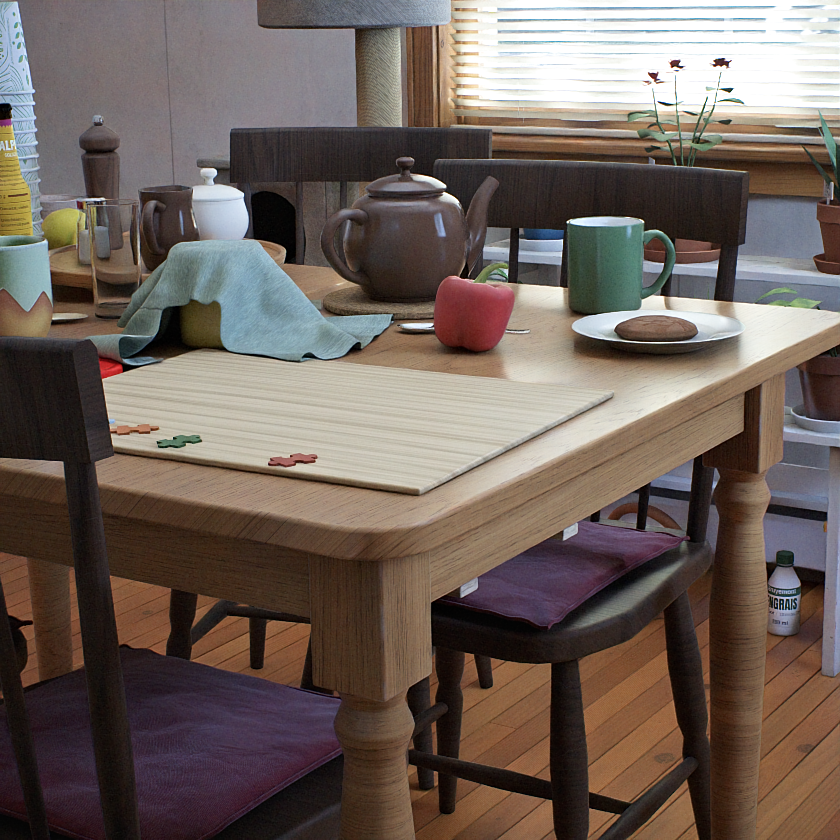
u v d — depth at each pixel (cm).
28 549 149.6
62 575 251.8
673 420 153.0
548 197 221.0
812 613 317.0
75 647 307.6
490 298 171.4
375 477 129.5
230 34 379.2
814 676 288.8
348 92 366.1
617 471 162.2
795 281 294.2
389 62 313.5
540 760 260.0
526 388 156.3
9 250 174.1
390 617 129.2
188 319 177.6
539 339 180.2
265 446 138.7
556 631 184.4
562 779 189.3
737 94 323.8
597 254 189.7
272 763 149.7
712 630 194.7
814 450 327.5
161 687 163.3
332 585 130.2
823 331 182.0
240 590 137.6
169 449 138.3
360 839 134.7
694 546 210.8
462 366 168.4
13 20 217.1
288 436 141.5
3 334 176.2
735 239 205.2
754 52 321.8
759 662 194.3
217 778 146.1
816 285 292.6
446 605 192.6
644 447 166.5
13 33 217.1
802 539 325.5
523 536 148.6
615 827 200.2
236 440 140.6
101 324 192.4
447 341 173.7
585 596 190.4
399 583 129.7
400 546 120.2
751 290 327.5
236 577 137.5
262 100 378.4
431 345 178.2
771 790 249.4
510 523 146.4
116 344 167.7
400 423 145.0
